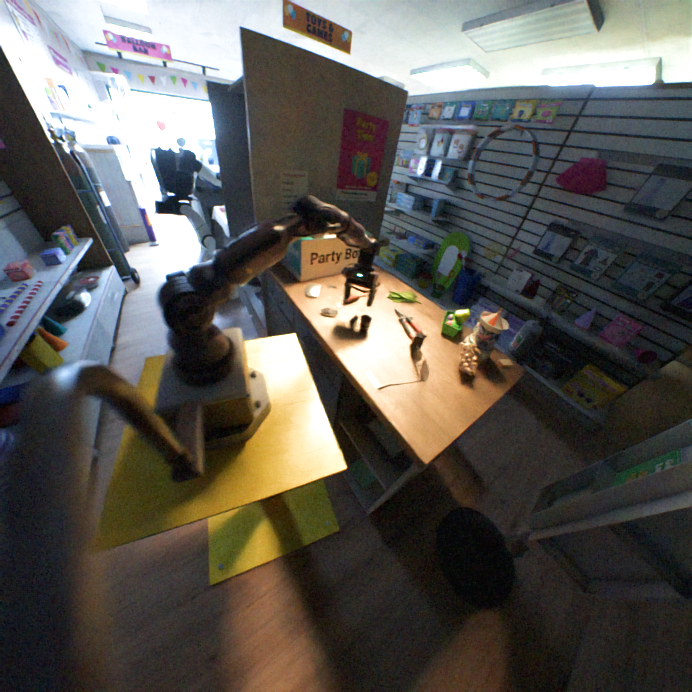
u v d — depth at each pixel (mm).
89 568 63
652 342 1502
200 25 2789
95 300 1607
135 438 471
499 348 2150
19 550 56
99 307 1568
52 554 58
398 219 3322
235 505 411
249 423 502
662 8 1413
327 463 501
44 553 57
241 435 488
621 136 1342
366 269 712
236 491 430
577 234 1620
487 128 2000
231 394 410
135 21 2747
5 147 1217
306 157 1010
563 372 1828
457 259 2619
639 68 1989
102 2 2350
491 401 640
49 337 1154
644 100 1212
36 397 92
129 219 3105
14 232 1368
